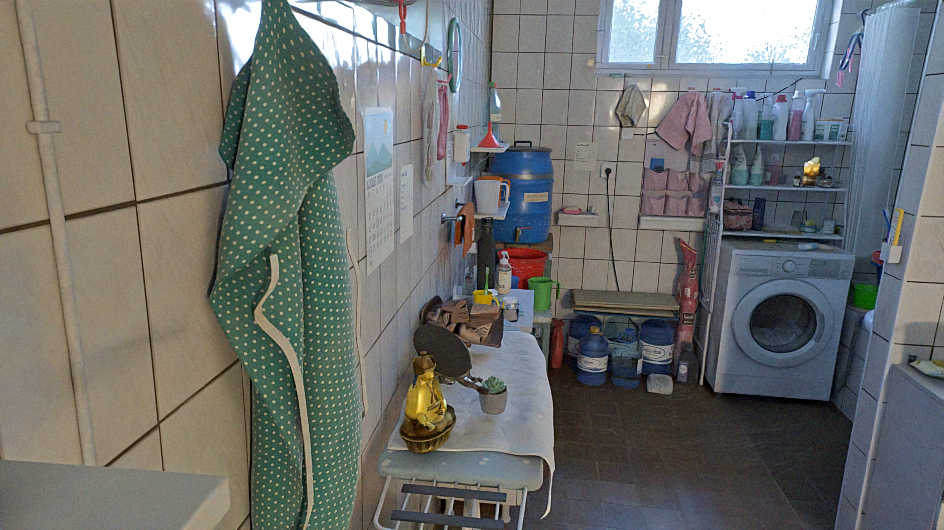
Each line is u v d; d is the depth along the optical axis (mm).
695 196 3732
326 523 773
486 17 3336
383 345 1414
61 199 435
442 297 2281
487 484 1205
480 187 2960
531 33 3625
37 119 417
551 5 3577
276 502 733
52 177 427
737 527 2439
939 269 1935
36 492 274
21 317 418
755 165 3464
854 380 3294
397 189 1469
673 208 3692
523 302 2460
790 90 3541
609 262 3894
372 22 1194
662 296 3802
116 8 493
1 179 398
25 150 414
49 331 442
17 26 405
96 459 497
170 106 567
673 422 3233
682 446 3005
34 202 423
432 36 1817
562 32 3604
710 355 3598
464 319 1751
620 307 3644
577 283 3951
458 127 2302
